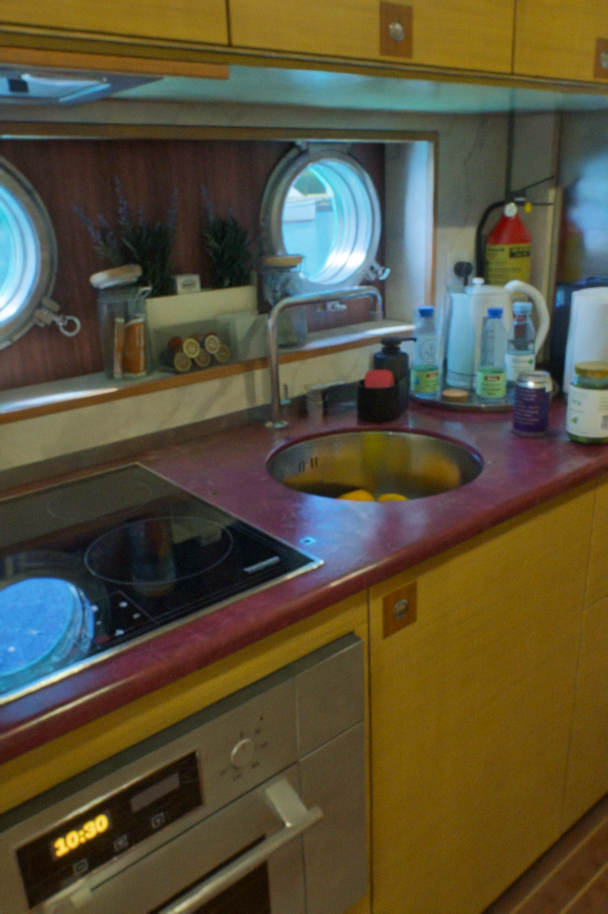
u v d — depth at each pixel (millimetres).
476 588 1116
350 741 975
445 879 1277
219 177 1512
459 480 1391
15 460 1227
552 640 1316
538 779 1419
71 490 1197
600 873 1505
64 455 1276
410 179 1738
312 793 950
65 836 717
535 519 1178
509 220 1761
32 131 1119
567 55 1309
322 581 891
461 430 1421
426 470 1456
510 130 1812
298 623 885
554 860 1538
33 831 694
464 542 1067
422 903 1246
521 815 1410
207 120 1299
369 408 1483
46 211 1301
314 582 890
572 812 1566
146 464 1312
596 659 1456
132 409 1342
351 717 963
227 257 1508
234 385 1474
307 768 931
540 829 1482
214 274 1559
